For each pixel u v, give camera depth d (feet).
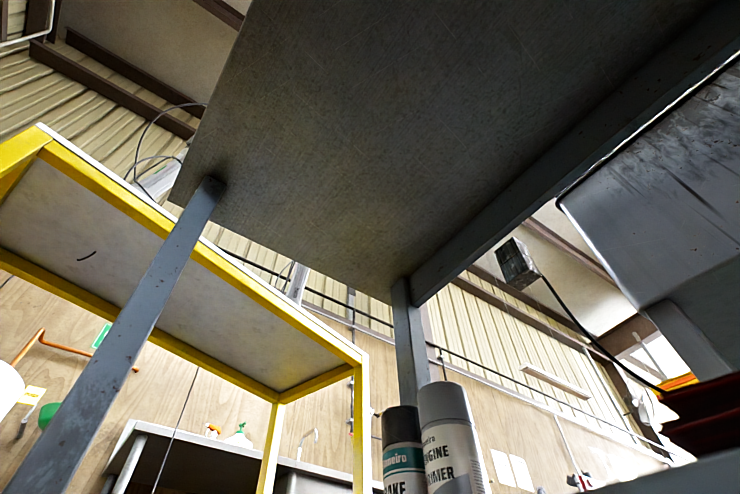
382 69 2.063
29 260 3.010
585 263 20.770
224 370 3.922
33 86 11.615
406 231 2.799
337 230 2.795
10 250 2.941
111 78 14.023
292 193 2.587
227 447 5.556
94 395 1.350
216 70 14.773
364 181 2.524
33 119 10.931
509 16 1.898
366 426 3.332
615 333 24.081
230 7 13.507
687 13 1.900
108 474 6.091
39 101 11.387
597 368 23.057
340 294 13.666
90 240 2.874
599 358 23.509
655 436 20.230
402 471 1.488
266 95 2.155
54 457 1.194
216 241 11.973
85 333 7.422
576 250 20.996
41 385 6.536
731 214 1.920
